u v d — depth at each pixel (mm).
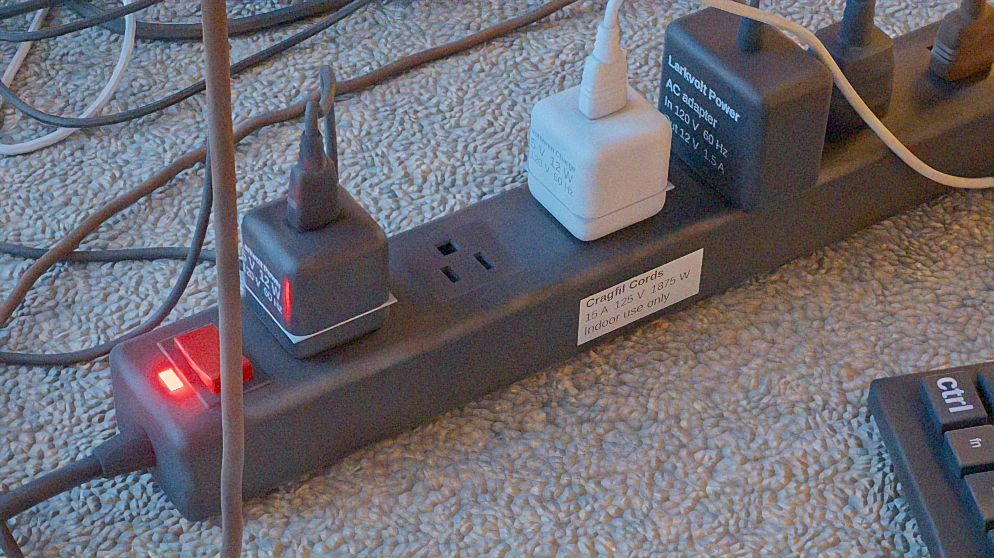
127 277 770
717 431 722
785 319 763
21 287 753
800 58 723
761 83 712
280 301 668
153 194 805
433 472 705
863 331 760
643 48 881
